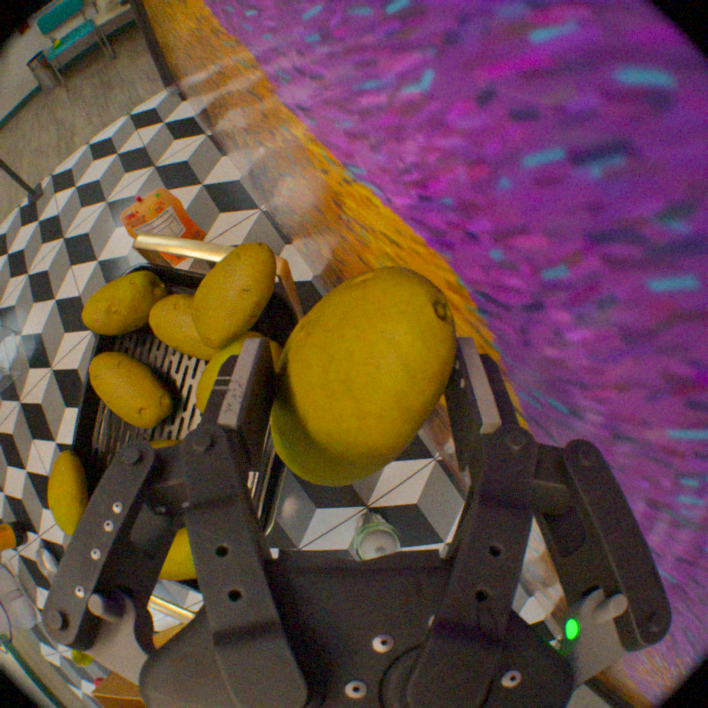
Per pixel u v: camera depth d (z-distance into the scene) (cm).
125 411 33.7
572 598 6.5
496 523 6.1
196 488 7.3
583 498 6.7
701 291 7.6
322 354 10.2
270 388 12.0
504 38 8.2
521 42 7.8
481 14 8.0
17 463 59.3
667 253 8.4
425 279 9.7
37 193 69.9
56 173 72.3
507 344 22.3
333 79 19.2
